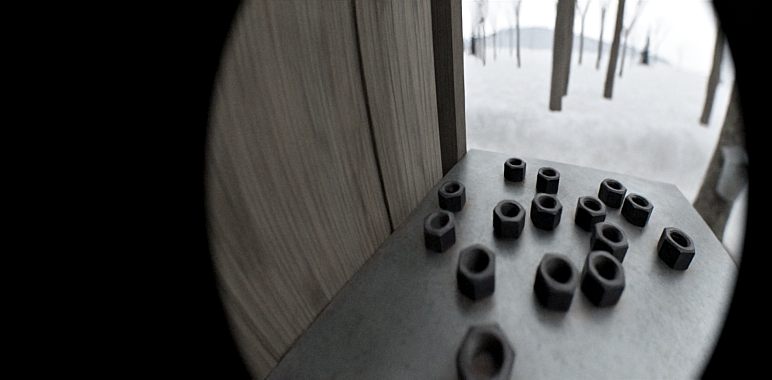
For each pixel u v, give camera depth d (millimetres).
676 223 293
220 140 103
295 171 169
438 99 497
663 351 148
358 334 182
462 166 504
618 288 185
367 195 267
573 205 357
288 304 165
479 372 160
